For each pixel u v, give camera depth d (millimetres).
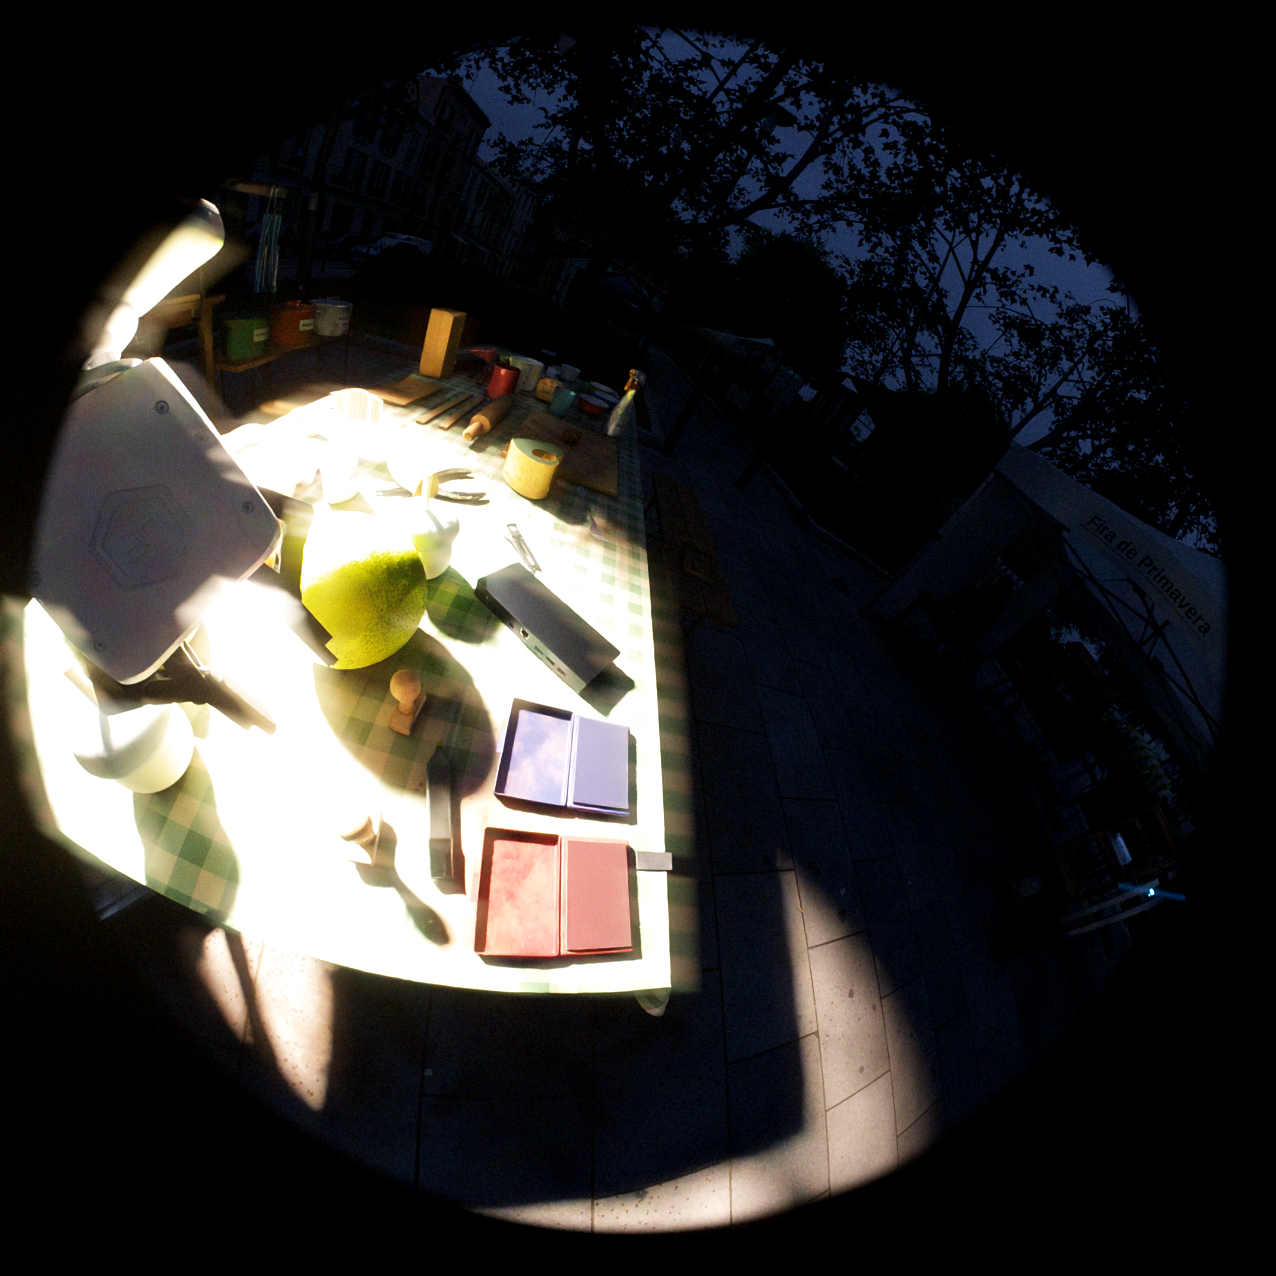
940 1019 834
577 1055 558
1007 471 1992
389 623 273
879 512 4957
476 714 349
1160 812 751
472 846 267
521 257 38429
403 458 462
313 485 431
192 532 87
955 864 1541
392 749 287
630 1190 321
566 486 740
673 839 1074
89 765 91
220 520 96
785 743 1596
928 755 2185
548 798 324
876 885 1241
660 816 362
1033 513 2312
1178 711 1481
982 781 2407
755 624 2169
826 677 2163
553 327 3333
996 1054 706
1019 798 2666
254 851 177
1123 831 3114
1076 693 2538
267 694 252
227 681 124
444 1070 435
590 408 1130
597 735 381
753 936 932
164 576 80
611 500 783
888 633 3403
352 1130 255
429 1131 320
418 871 234
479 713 351
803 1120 512
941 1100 551
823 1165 393
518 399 1006
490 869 260
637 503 831
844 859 1277
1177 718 1464
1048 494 1666
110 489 54
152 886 112
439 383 867
